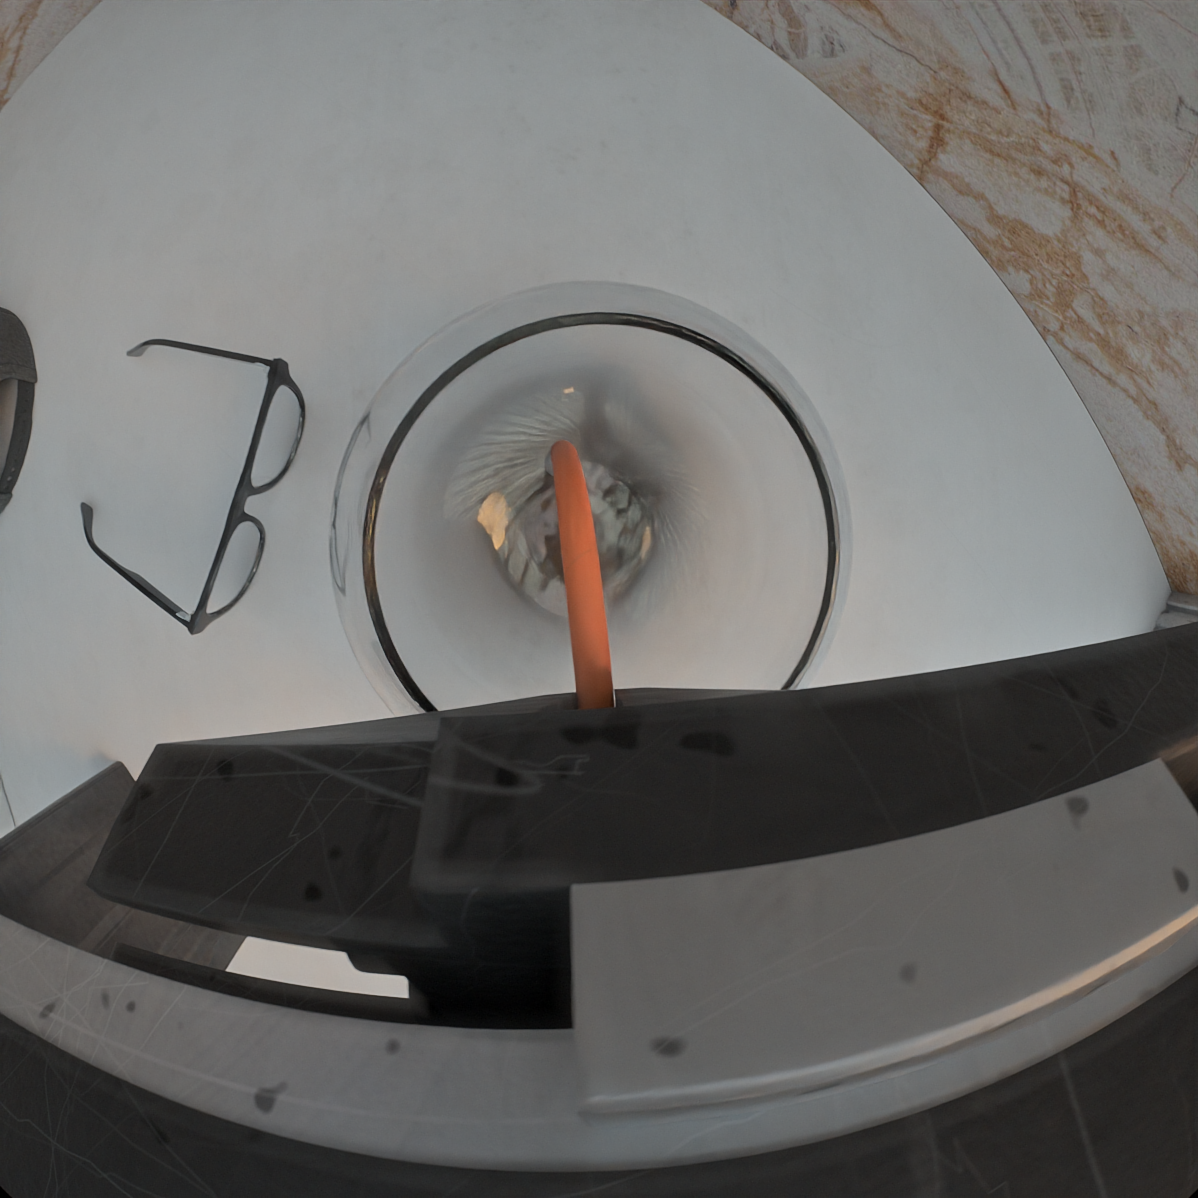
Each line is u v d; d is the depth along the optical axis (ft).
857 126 0.949
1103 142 0.531
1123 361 0.868
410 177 0.909
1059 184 0.686
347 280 0.929
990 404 1.051
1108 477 1.100
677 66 0.907
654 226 0.959
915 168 0.948
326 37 0.828
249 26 0.794
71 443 0.910
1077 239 0.751
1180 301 0.629
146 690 0.994
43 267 0.834
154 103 0.801
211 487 0.957
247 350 0.929
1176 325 0.675
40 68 0.691
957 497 1.071
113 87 0.768
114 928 0.737
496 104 0.897
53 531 0.930
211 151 0.850
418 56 0.862
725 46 0.904
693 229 0.964
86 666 0.975
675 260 0.971
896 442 1.046
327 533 0.989
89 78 0.744
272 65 0.827
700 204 0.958
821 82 0.912
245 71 0.821
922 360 1.028
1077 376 1.029
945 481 1.064
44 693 0.971
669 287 0.977
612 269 0.965
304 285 0.922
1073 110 0.529
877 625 1.090
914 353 1.025
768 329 1.000
